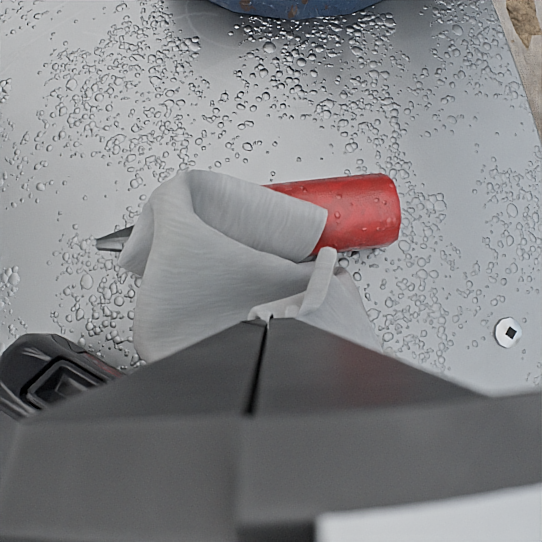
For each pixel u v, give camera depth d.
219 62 0.231
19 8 0.235
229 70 0.230
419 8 0.237
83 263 0.216
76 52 0.231
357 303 0.176
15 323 0.212
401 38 0.234
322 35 0.234
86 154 0.223
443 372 0.212
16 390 0.140
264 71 0.230
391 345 0.213
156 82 0.229
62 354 0.162
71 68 0.230
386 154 0.225
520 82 0.233
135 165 0.223
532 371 0.212
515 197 0.224
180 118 0.226
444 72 0.232
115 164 0.223
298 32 0.234
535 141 0.228
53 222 0.219
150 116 0.226
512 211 0.223
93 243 0.218
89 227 0.218
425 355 0.213
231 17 0.234
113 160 0.223
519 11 1.124
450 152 0.226
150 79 0.229
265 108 0.227
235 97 0.228
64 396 0.159
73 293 0.214
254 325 0.109
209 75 0.230
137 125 0.226
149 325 0.180
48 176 0.222
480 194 0.223
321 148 0.225
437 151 0.226
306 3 0.221
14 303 0.213
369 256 0.219
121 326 0.213
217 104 0.227
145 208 0.183
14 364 0.148
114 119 0.226
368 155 0.225
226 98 0.228
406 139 0.226
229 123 0.226
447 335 0.214
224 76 0.230
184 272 0.167
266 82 0.229
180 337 0.188
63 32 0.233
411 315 0.215
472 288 0.217
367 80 0.230
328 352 0.062
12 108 0.226
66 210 0.219
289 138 0.226
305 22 0.235
